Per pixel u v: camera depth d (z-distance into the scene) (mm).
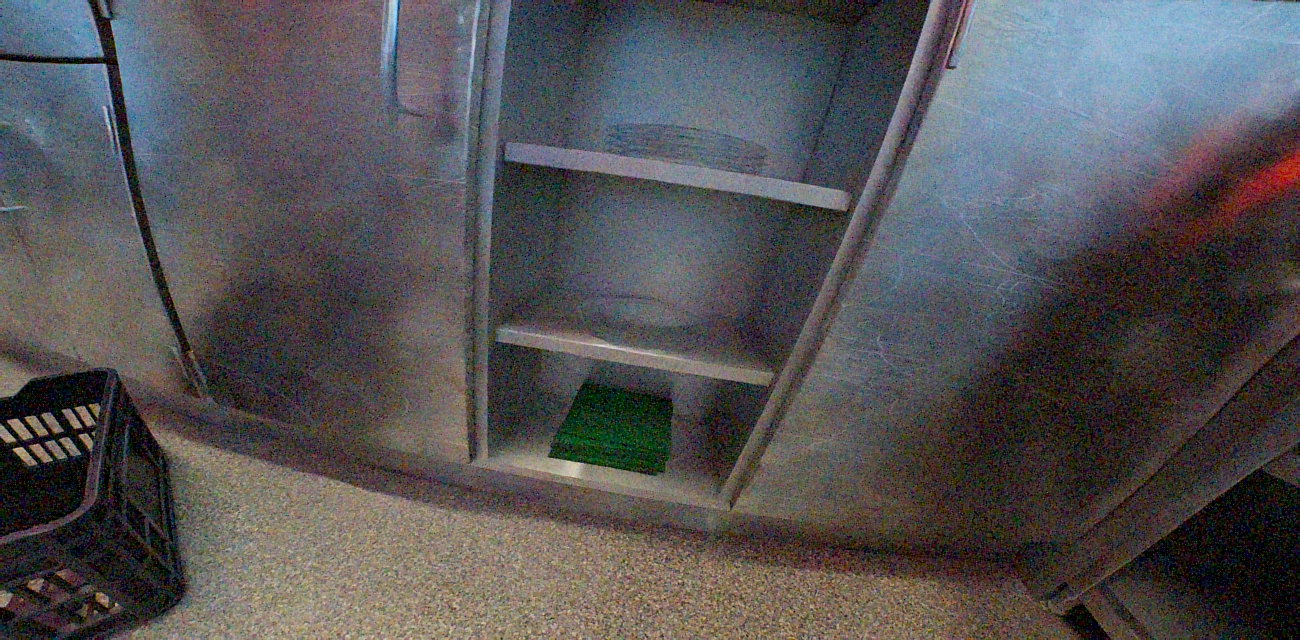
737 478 462
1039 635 429
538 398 651
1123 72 211
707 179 322
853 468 410
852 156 332
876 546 567
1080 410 344
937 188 272
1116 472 377
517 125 338
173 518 428
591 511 592
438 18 253
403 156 306
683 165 319
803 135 445
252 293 391
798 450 405
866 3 326
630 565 515
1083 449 366
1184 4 185
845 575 531
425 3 249
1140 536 386
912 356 339
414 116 290
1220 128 213
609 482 493
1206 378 309
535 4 295
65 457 471
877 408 369
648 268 548
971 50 225
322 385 443
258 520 475
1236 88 201
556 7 333
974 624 453
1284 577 393
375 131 298
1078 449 367
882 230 292
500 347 448
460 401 426
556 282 574
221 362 451
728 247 521
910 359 341
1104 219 262
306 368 434
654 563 523
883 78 293
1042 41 213
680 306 570
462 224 329
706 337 476
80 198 360
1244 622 365
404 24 257
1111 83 216
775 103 432
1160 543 366
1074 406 343
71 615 261
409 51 266
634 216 516
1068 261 282
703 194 492
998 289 301
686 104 444
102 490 291
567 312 491
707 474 531
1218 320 281
